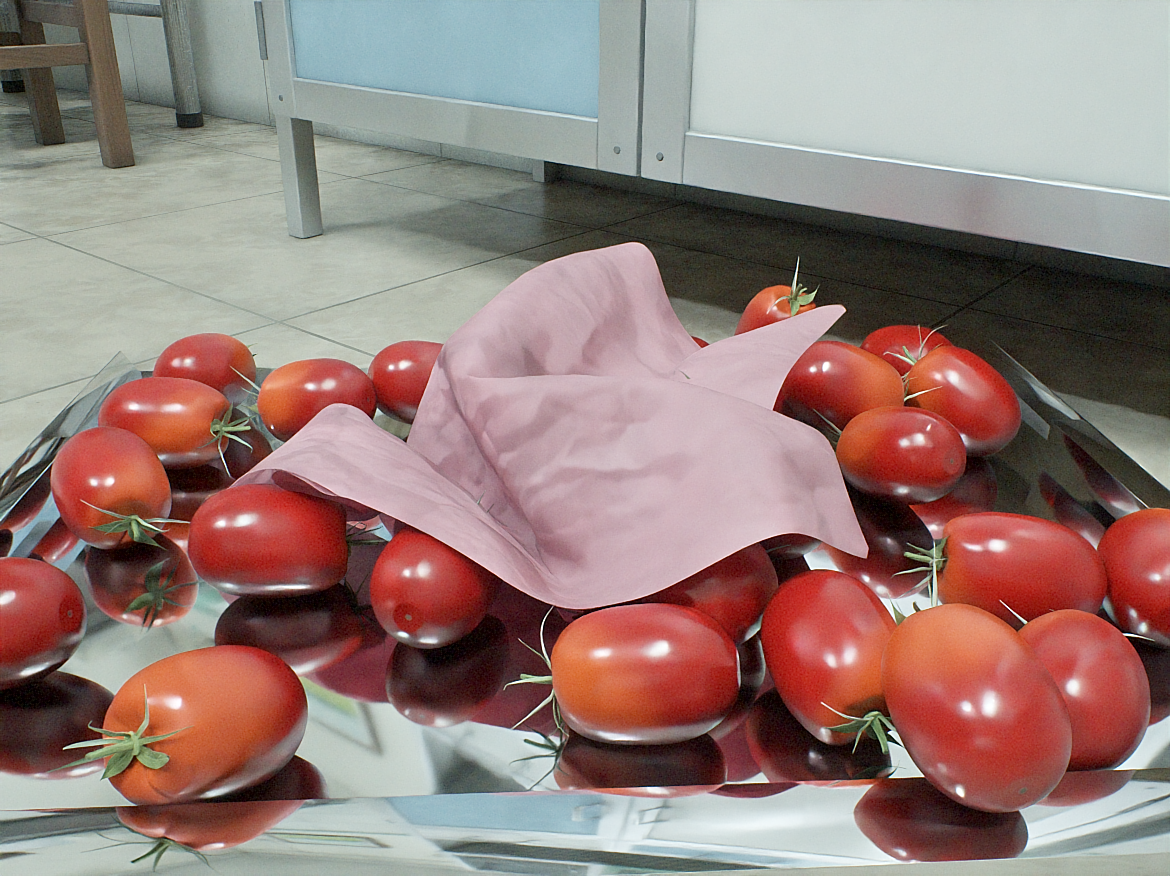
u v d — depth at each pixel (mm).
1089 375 754
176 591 493
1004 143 594
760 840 329
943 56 600
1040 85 572
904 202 637
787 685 393
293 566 462
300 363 615
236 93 1744
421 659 448
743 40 676
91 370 746
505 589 497
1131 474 558
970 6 582
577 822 335
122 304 880
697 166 722
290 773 386
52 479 517
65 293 906
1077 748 360
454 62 843
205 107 1815
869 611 394
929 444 532
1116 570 450
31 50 1284
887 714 389
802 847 326
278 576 462
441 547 433
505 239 1081
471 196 1260
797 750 400
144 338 807
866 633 385
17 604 399
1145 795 348
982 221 611
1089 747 359
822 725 383
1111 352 797
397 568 428
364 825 333
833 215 1128
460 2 819
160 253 1023
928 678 333
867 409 594
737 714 418
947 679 329
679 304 893
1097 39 548
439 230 1112
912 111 621
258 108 1719
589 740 404
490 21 806
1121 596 445
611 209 1205
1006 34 575
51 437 588
